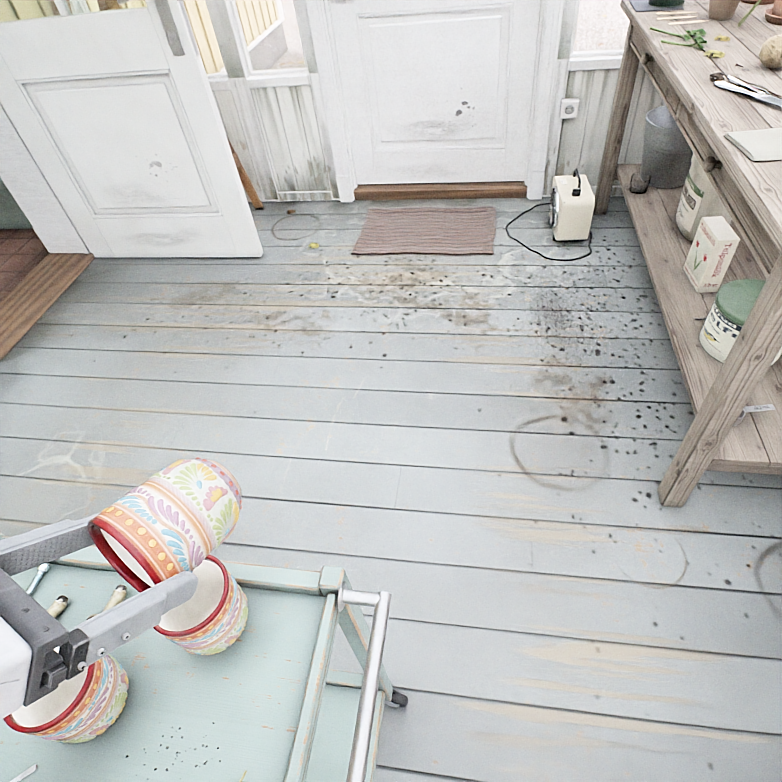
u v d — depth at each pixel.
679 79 1.254
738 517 1.322
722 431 1.115
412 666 1.156
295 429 1.661
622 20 4.481
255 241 2.300
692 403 1.327
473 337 1.880
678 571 1.244
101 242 2.424
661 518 1.341
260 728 0.538
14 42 1.812
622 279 2.031
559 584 1.250
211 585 0.616
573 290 2.012
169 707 0.559
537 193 2.489
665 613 1.182
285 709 0.548
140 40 1.753
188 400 1.794
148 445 1.670
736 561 1.246
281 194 2.711
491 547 1.331
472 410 1.648
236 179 2.098
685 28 1.531
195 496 0.424
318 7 2.058
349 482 1.506
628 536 1.316
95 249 2.460
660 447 1.489
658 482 1.412
